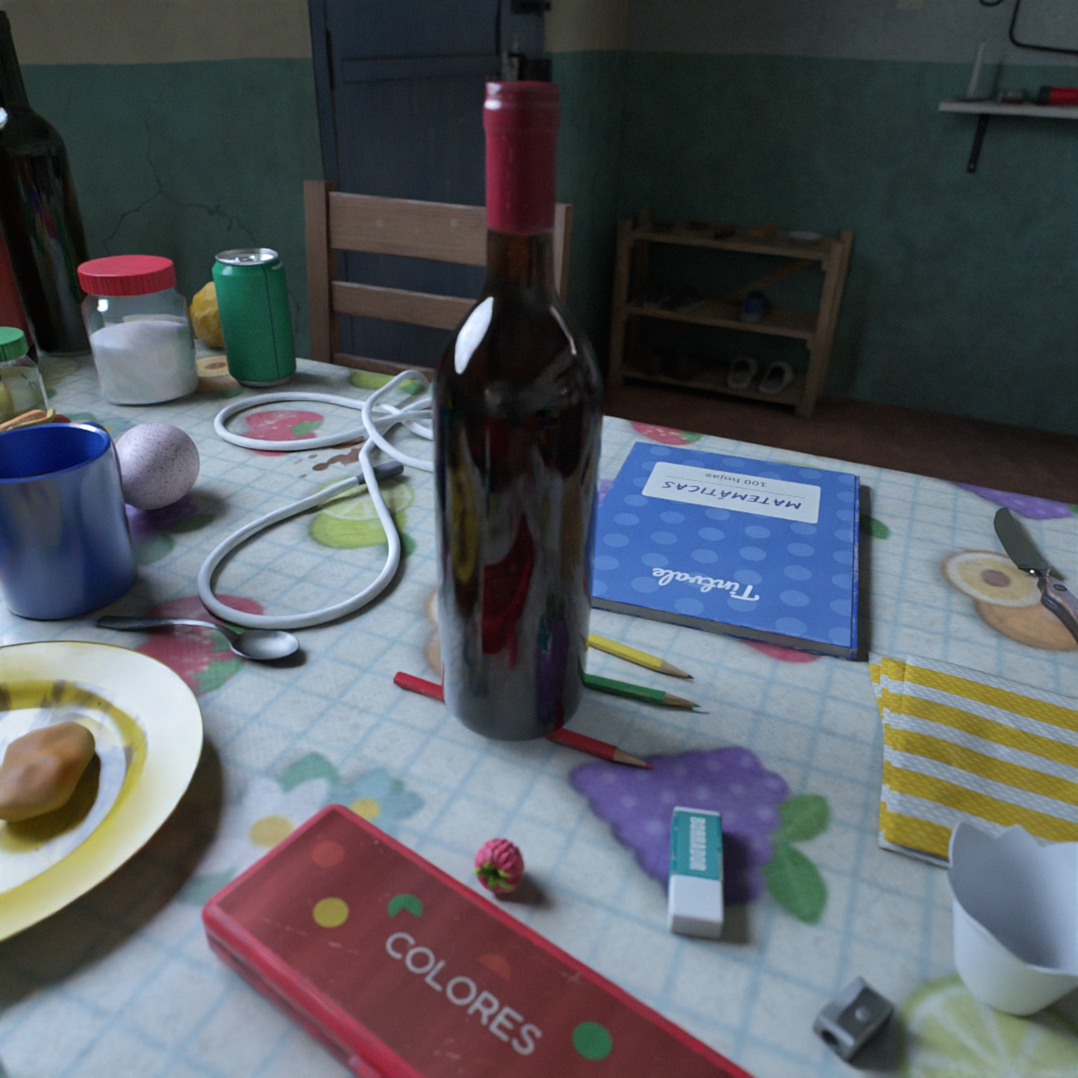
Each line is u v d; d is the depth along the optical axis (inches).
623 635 20.87
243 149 55.28
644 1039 11.57
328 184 48.14
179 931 13.82
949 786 16.54
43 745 16.06
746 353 121.98
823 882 14.94
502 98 12.39
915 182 104.41
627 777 16.92
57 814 15.56
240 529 24.09
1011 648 20.85
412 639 20.51
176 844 15.26
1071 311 104.03
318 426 31.09
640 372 118.85
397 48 68.03
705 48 106.94
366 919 13.00
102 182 46.59
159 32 47.72
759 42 104.35
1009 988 12.52
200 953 13.50
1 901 13.55
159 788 15.52
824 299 104.70
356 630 20.76
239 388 34.07
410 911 13.14
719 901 14.01
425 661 19.82
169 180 50.58
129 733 17.08
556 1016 11.81
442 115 75.86
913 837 15.46
